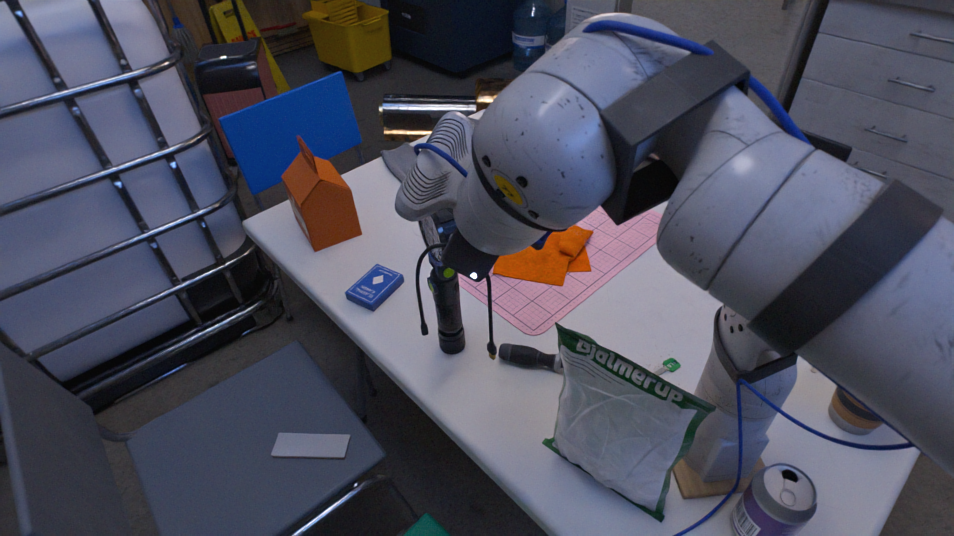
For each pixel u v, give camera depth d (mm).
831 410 769
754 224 189
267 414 1152
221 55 2432
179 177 1493
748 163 193
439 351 894
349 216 1094
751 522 611
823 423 767
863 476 707
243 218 1834
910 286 168
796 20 1882
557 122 215
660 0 2210
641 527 671
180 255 1634
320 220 1064
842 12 1855
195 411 1165
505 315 946
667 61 226
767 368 547
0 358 846
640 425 587
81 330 1524
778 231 185
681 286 985
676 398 540
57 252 1409
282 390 1198
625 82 224
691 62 215
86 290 1506
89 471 865
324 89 1631
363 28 3332
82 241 1435
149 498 1023
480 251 443
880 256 170
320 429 1120
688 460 713
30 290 1412
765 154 194
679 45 217
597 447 639
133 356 1748
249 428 1128
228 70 2387
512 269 1027
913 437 184
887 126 1921
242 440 1108
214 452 1090
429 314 958
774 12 1920
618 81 223
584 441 656
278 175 1615
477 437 774
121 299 1583
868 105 1933
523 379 846
